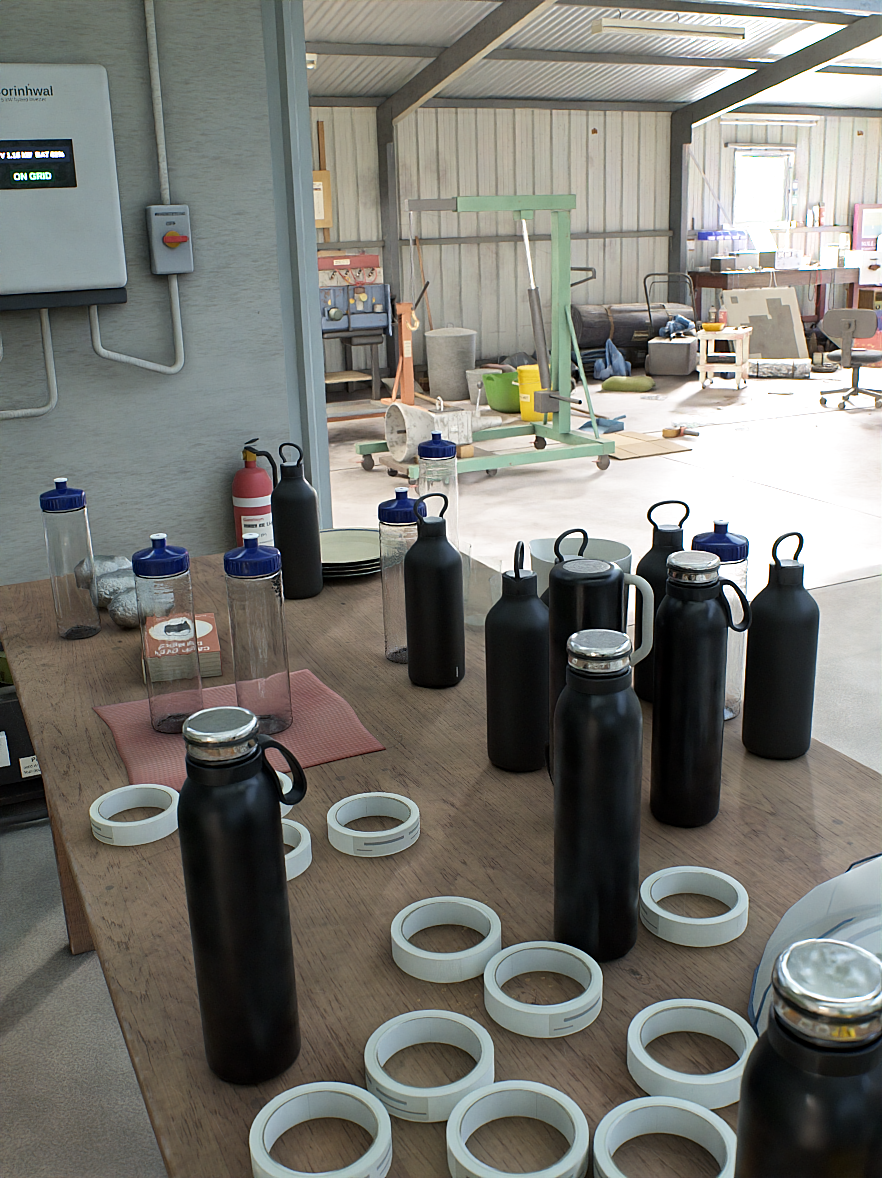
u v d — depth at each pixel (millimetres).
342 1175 737
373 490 6236
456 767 1351
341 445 7561
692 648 1132
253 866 797
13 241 2690
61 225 2726
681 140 10690
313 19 7660
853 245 11968
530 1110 811
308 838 1157
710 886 1071
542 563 1455
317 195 9502
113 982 977
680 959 984
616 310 10520
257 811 791
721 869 1119
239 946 810
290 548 1953
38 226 2705
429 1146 789
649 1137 790
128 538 3163
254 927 809
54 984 2183
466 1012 927
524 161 10278
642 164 10790
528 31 8363
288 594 1980
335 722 1481
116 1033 2042
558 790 953
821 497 5769
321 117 9418
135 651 1761
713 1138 768
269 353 3197
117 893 1111
